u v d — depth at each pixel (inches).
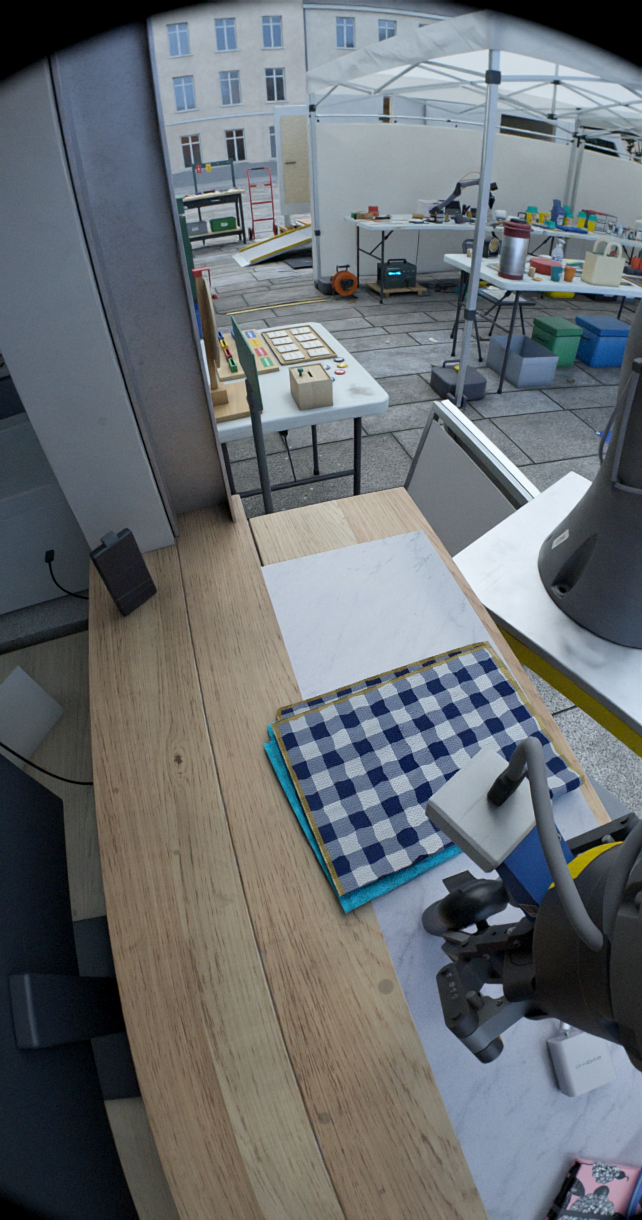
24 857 17.86
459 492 44.46
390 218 146.84
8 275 12.80
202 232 241.35
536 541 27.04
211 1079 11.37
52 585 34.99
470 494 42.98
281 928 14.18
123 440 19.45
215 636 21.12
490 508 40.68
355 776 16.57
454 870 15.11
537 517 28.32
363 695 18.46
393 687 18.64
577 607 23.07
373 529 25.05
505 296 105.73
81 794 27.20
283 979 13.24
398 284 165.95
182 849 15.72
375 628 21.15
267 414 52.61
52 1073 12.99
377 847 15.08
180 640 21.04
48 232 12.23
